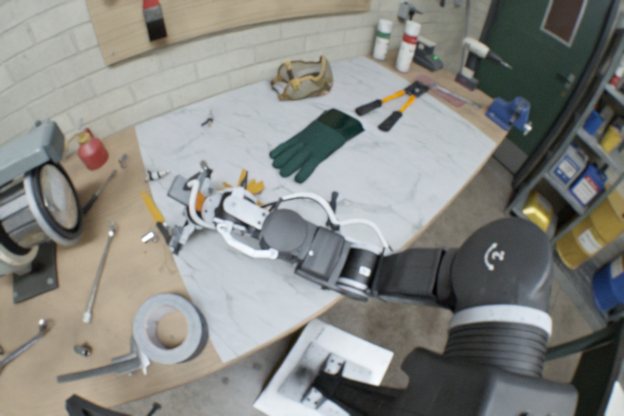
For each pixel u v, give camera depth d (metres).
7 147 0.267
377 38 1.042
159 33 0.586
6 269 0.266
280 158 0.622
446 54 1.625
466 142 0.699
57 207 0.325
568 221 1.039
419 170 0.620
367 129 0.739
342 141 0.659
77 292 0.394
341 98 0.857
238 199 0.361
